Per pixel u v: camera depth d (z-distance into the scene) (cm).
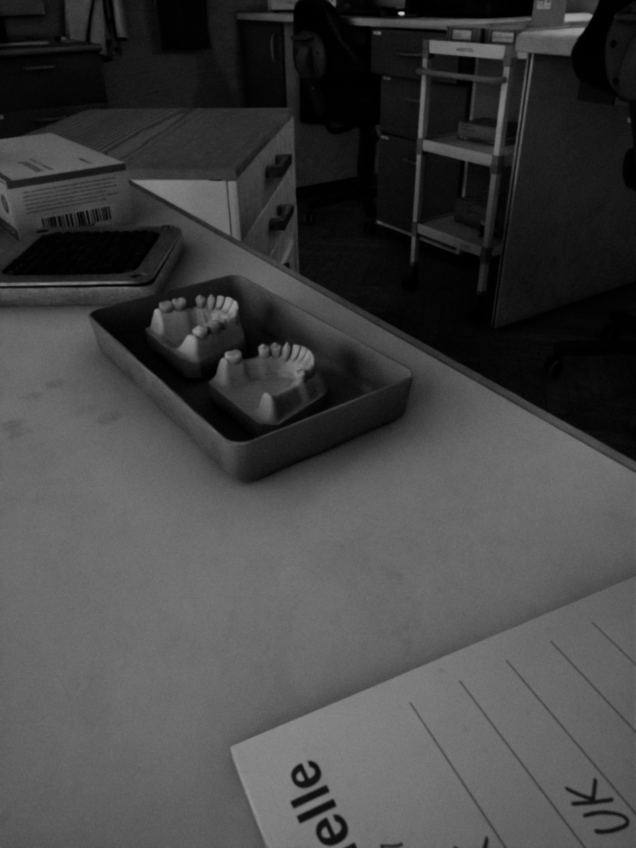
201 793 22.2
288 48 362.1
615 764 22.1
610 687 24.5
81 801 22.1
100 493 35.5
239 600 29.2
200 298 48.3
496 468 36.6
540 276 247.8
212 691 25.4
